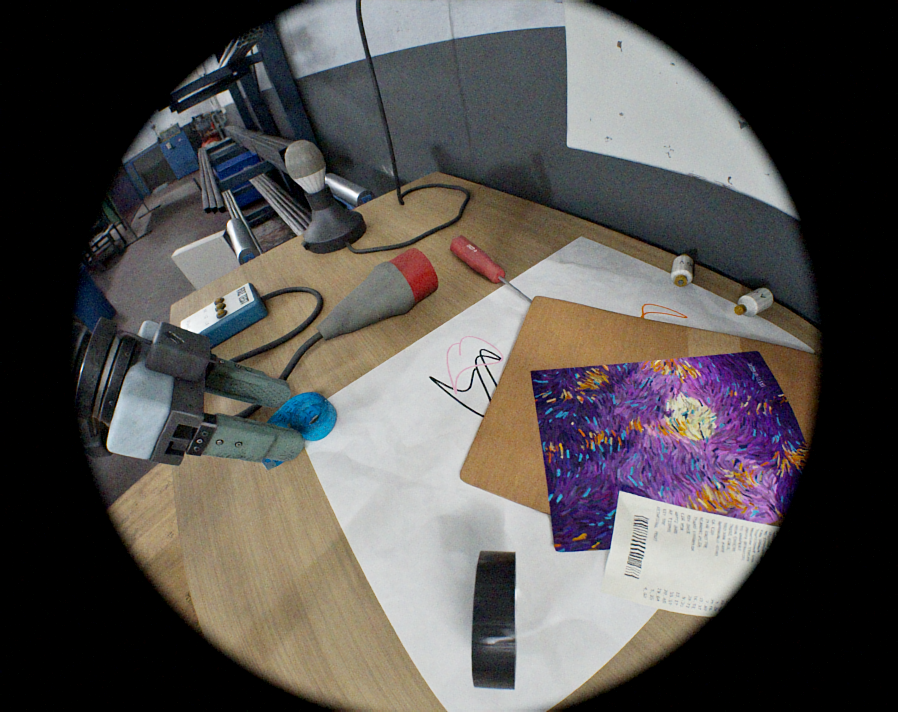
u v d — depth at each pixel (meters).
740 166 0.148
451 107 0.579
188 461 0.303
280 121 1.715
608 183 0.418
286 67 1.106
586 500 0.215
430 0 0.448
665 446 0.226
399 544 0.222
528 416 0.266
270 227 2.782
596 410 0.258
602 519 0.205
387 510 0.240
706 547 0.177
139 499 0.418
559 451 0.241
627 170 0.385
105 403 0.168
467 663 0.168
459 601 0.192
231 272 0.571
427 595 0.198
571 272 0.386
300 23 0.837
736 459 0.208
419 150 0.753
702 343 0.279
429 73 0.568
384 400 0.310
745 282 0.335
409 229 0.539
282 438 0.246
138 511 0.404
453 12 0.435
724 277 0.335
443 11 0.447
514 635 0.127
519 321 0.347
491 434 0.262
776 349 0.257
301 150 0.448
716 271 0.359
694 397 0.246
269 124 1.847
